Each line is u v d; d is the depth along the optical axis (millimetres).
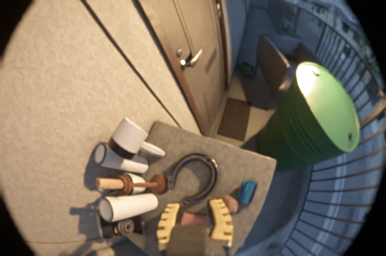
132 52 220
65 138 132
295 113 408
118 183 148
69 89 121
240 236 168
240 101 1365
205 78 739
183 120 577
